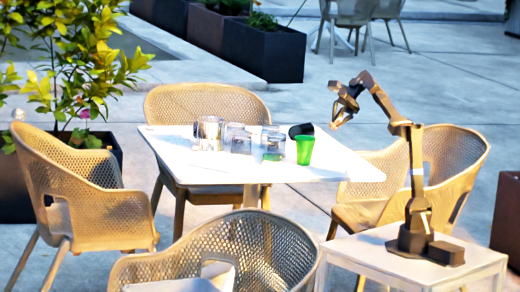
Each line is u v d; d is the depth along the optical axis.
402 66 11.157
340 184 4.704
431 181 4.731
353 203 4.670
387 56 11.740
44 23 5.286
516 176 5.420
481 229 5.916
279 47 9.608
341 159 4.230
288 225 3.182
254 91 9.263
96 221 4.209
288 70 9.704
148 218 4.015
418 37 13.464
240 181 3.865
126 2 14.796
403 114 8.786
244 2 10.606
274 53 9.603
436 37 13.603
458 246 3.677
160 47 10.737
